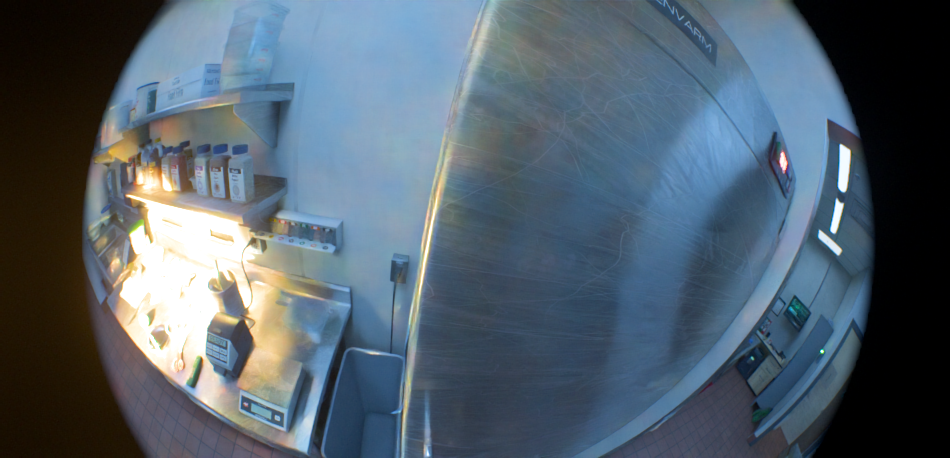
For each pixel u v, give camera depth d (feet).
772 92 0.651
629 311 0.730
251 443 2.321
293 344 2.533
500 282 0.588
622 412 1.460
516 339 0.707
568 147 0.445
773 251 0.834
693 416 5.135
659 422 1.535
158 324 1.242
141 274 1.394
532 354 0.762
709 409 5.296
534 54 0.350
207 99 1.051
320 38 1.768
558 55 0.352
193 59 1.066
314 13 1.555
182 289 1.950
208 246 2.713
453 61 2.203
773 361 4.954
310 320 2.986
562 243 0.554
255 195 2.135
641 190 0.508
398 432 2.392
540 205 0.501
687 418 5.100
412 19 1.877
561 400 1.026
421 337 0.658
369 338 4.086
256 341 2.268
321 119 2.285
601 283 0.638
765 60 0.570
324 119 2.293
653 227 0.567
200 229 2.441
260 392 1.570
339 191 2.757
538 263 0.574
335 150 2.503
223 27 1.068
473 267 0.558
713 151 0.466
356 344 4.150
